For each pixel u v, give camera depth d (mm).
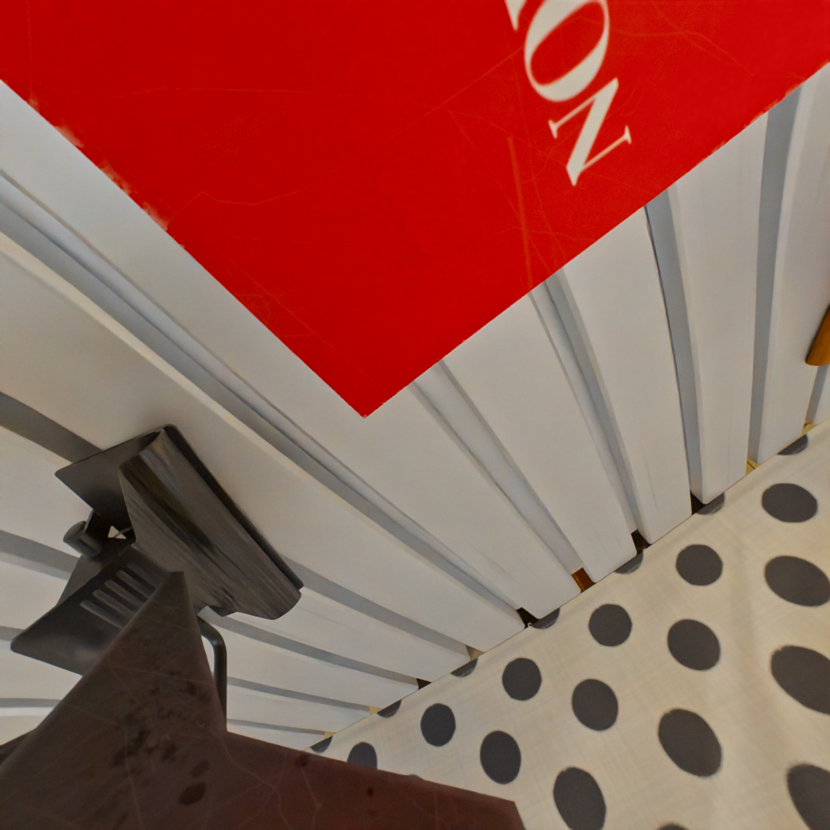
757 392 167
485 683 213
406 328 91
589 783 164
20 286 65
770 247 118
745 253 111
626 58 71
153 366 81
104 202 62
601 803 158
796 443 197
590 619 205
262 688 181
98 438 85
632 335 116
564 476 145
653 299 111
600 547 189
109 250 66
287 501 113
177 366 85
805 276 125
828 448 188
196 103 57
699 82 77
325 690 193
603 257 98
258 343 85
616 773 161
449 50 62
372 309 86
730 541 189
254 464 102
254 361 87
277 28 55
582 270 98
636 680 177
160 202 63
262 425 105
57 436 88
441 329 94
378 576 146
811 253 120
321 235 75
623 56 70
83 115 54
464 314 93
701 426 159
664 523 199
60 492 90
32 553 101
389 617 178
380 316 88
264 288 77
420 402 107
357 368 93
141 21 51
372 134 67
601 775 163
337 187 70
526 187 80
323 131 64
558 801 165
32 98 52
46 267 66
